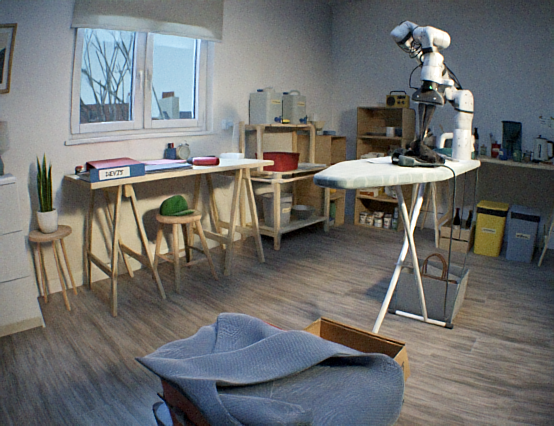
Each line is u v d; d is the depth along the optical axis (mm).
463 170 1226
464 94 1446
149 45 2247
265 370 658
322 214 3507
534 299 1801
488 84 2883
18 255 1312
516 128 2502
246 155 3101
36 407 874
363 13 3564
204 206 2813
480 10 2744
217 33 2576
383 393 604
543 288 1929
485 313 1732
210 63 2687
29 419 796
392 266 2524
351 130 3937
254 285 2217
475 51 2891
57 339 1367
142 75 2280
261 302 1989
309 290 2155
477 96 2980
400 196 1133
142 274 2291
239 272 2419
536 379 1086
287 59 3335
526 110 2685
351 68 3799
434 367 1324
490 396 1066
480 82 2931
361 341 1137
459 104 1464
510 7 2532
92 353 1326
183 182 2623
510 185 2910
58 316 1581
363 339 1131
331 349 704
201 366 676
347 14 3690
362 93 3771
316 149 3437
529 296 1852
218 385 598
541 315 1598
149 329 1613
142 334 1558
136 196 2316
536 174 2721
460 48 2983
